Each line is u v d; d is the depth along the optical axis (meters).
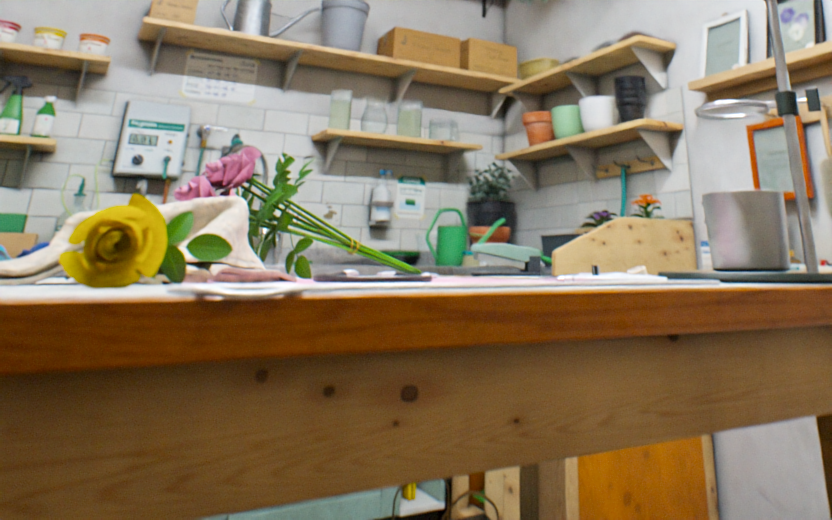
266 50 3.040
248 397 0.447
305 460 0.452
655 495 2.050
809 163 2.142
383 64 3.243
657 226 2.383
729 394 0.658
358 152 3.251
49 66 2.682
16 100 2.507
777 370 0.701
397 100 3.420
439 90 3.600
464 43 3.541
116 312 0.386
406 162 3.365
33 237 2.289
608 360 0.599
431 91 3.573
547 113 3.178
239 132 2.994
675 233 2.417
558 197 3.187
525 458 0.532
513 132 3.648
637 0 3.004
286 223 0.908
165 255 0.592
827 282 0.747
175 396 0.426
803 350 0.730
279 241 2.870
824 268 1.845
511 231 3.305
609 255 2.236
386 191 3.170
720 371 0.662
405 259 2.914
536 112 3.180
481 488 2.433
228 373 0.445
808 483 1.943
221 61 3.055
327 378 0.475
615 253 2.251
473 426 0.518
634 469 2.040
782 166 2.175
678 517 2.067
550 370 0.567
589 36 3.248
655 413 0.608
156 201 2.742
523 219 3.392
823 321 0.693
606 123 2.815
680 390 0.630
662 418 0.610
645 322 0.576
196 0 2.850
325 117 3.220
